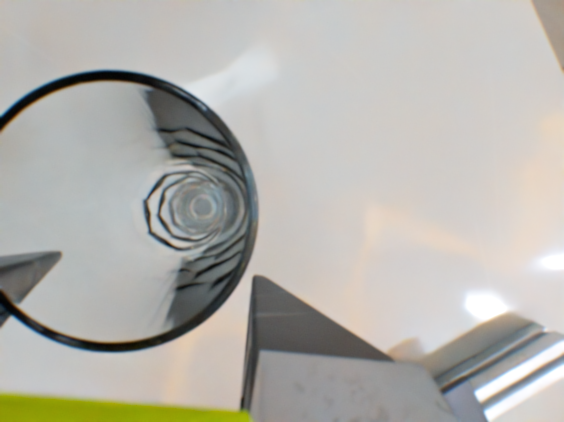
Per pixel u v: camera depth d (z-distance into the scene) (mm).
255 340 55
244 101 246
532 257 269
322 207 253
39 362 239
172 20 240
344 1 250
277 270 251
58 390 241
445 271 263
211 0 242
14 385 238
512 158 265
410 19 255
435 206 260
